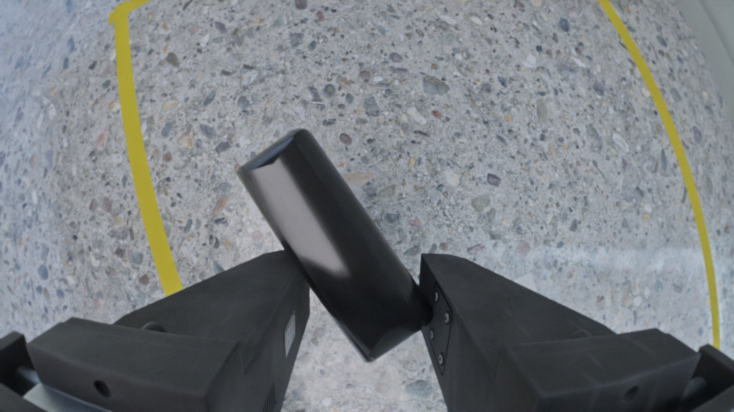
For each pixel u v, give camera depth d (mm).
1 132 247
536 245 240
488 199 242
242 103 248
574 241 240
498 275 95
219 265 238
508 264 239
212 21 254
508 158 245
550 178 244
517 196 243
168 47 252
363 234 91
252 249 239
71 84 251
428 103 248
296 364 232
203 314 65
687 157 247
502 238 240
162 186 242
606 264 239
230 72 250
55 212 240
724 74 285
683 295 236
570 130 247
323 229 90
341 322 90
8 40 259
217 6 256
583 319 65
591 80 252
